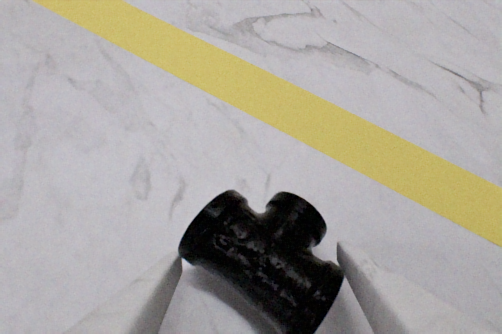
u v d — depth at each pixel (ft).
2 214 0.357
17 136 0.416
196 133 0.465
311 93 0.552
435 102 0.594
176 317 0.326
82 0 0.602
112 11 0.598
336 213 0.425
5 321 0.302
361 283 0.268
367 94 0.576
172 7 0.637
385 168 0.482
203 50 0.574
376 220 0.429
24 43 0.514
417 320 0.193
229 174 0.434
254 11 0.675
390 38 0.698
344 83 0.583
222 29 0.620
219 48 0.584
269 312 0.275
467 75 0.663
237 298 0.345
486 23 0.812
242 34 0.621
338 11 0.730
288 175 0.448
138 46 0.553
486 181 0.500
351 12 0.737
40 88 0.467
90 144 0.426
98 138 0.434
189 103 0.496
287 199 0.331
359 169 0.473
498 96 0.637
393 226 0.427
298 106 0.529
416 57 0.671
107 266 0.343
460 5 0.849
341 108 0.542
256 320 0.336
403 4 0.801
